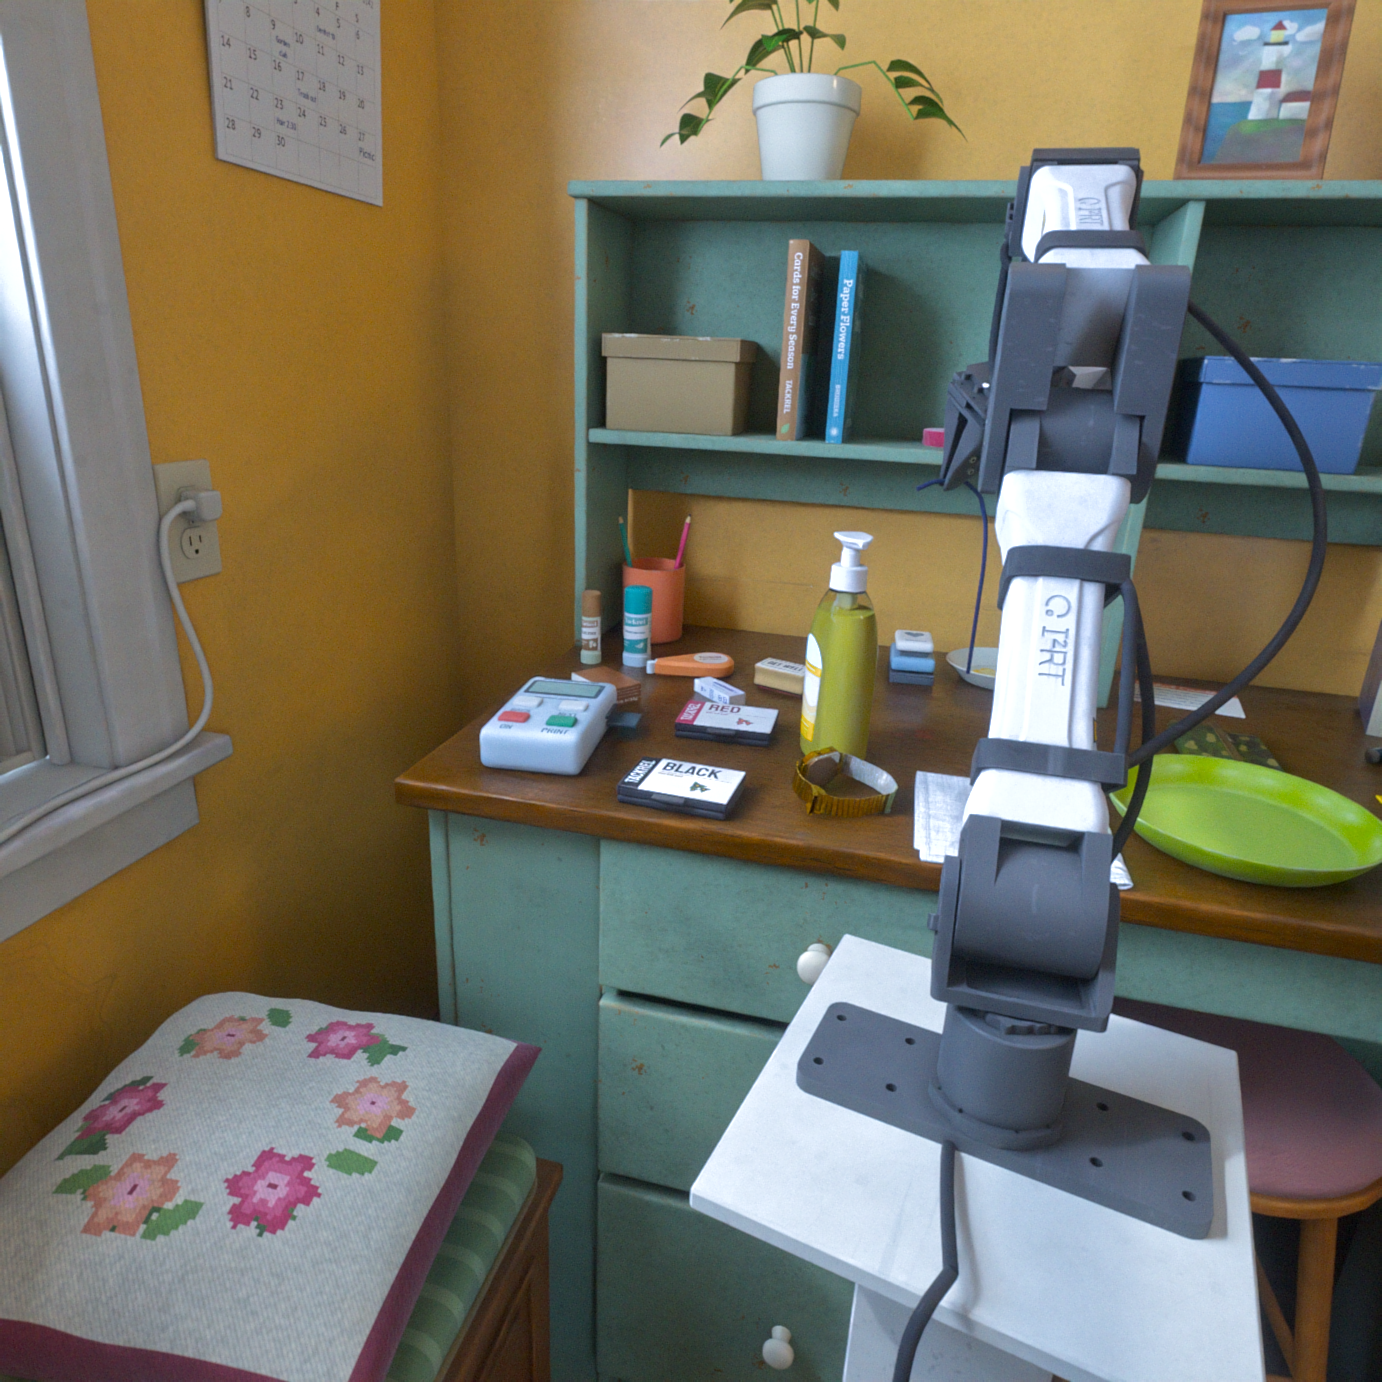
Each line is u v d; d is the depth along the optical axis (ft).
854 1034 1.721
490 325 4.293
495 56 3.938
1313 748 3.199
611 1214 3.038
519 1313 2.656
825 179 3.355
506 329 4.281
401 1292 1.986
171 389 2.834
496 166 4.073
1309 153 2.925
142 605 2.769
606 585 4.113
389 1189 2.109
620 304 3.865
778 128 3.292
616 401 3.631
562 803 2.575
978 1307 1.263
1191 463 3.231
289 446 3.383
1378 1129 2.827
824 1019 1.758
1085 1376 1.197
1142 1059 1.737
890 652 3.793
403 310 3.987
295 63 3.137
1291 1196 2.680
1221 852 2.254
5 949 2.513
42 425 2.465
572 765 2.713
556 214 4.072
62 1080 2.743
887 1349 1.634
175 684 2.909
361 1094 2.316
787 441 3.497
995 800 1.508
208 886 3.242
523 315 4.242
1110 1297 1.285
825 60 3.646
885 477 3.946
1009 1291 1.287
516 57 3.919
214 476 3.046
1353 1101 2.897
